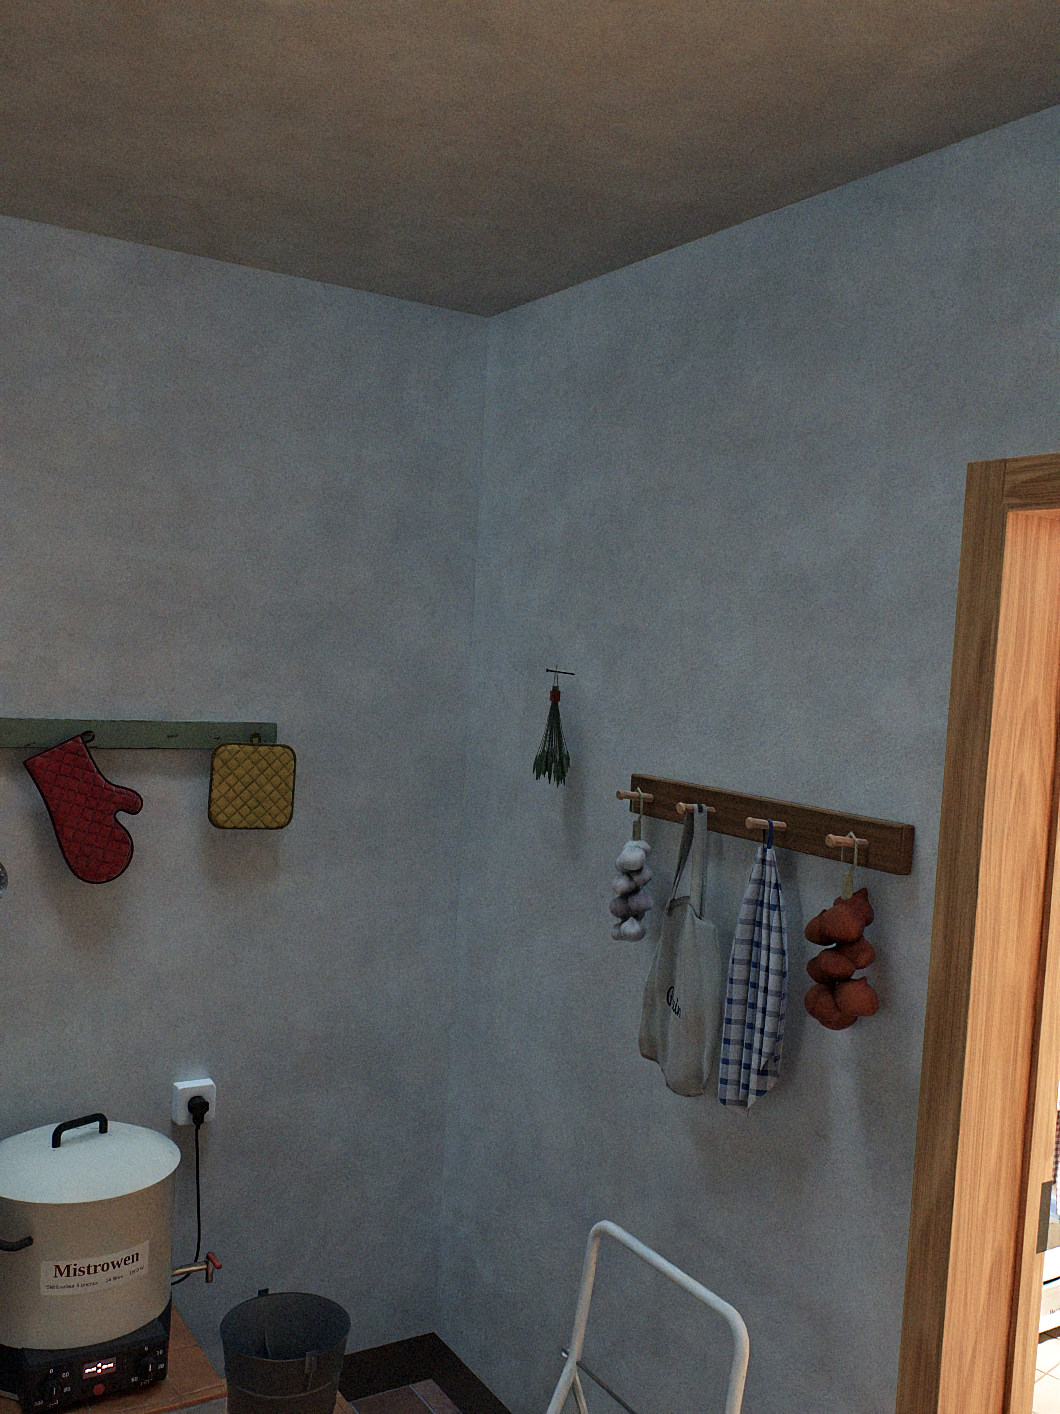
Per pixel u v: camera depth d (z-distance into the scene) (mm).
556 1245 2727
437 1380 3166
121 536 2639
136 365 2628
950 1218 1841
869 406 2016
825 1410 2057
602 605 2626
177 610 2711
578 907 2680
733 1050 2134
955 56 1618
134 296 2615
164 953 2755
